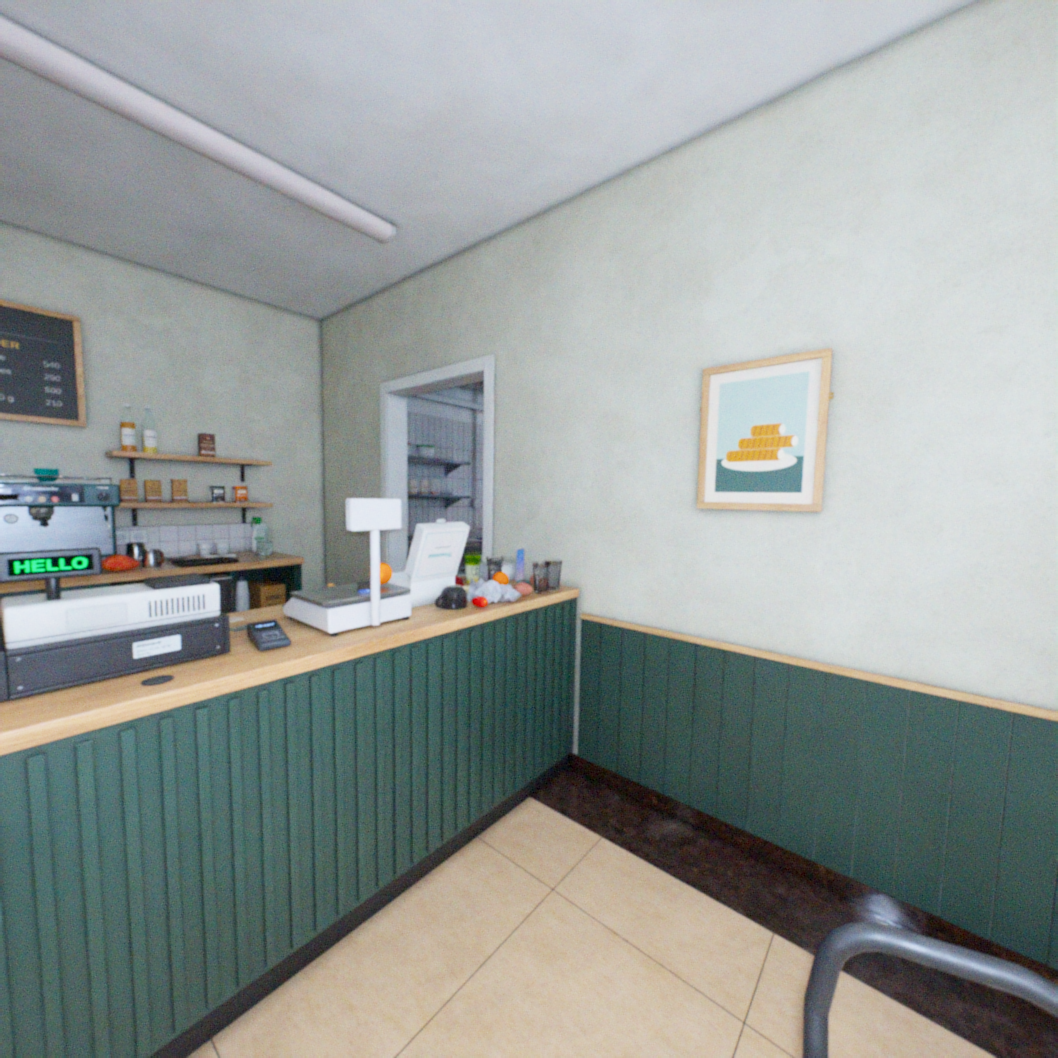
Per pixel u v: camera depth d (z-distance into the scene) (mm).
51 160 1965
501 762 1877
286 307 3479
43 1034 890
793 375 1600
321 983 1277
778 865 1710
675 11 1323
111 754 941
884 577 1475
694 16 1336
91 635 1038
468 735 1723
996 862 1333
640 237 1945
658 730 1990
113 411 2804
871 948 512
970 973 468
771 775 1708
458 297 2676
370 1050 1125
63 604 1001
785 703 1666
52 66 1461
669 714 1954
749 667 1739
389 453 3214
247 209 2282
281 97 1633
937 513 1386
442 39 1416
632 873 1670
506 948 1384
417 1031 1166
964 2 1286
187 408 3085
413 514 4529
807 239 1564
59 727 871
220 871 1109
